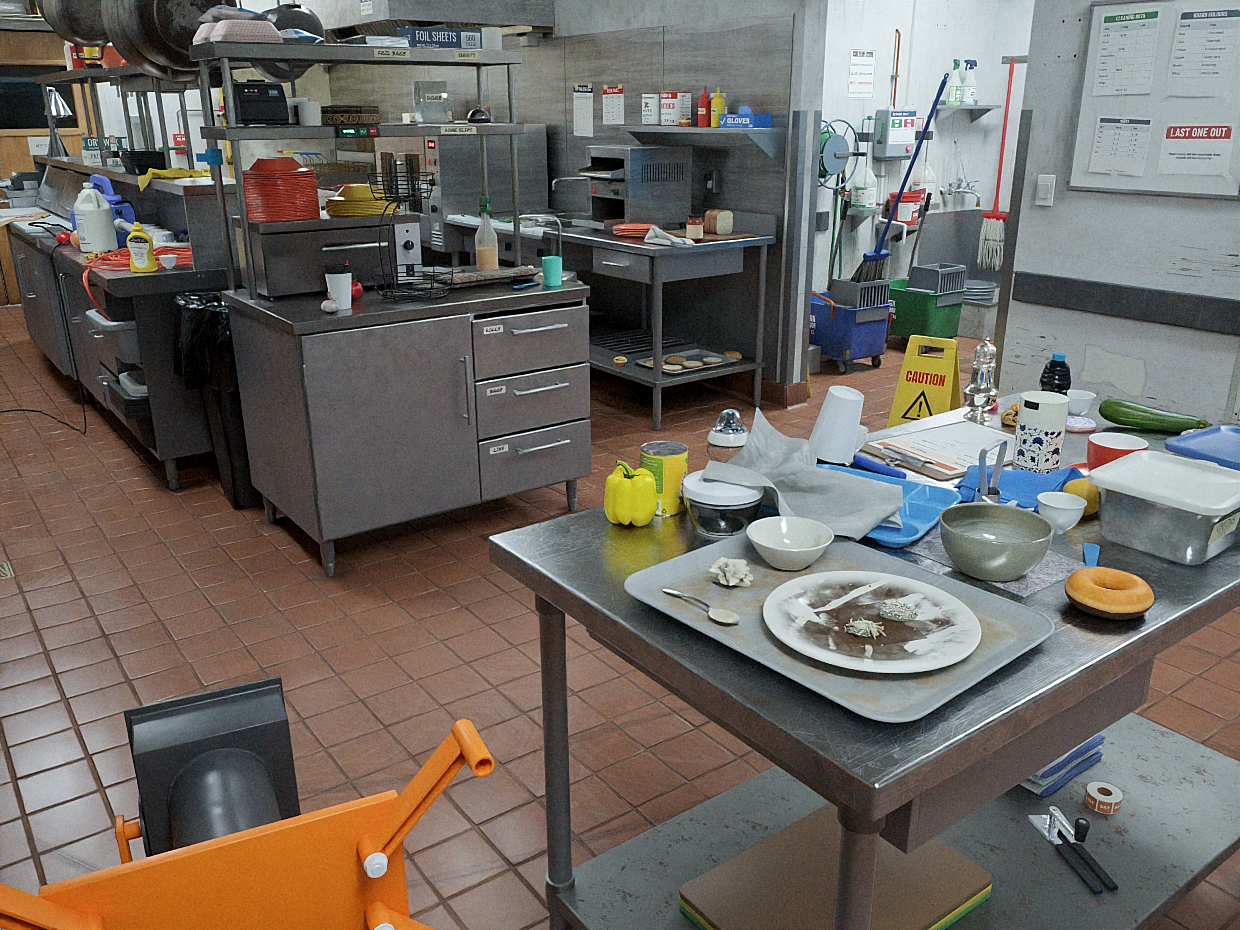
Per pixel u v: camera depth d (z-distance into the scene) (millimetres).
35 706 2752
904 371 4337
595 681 2854
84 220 4564
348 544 3765
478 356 3541
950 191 7150
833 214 6634
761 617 1294
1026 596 1351
